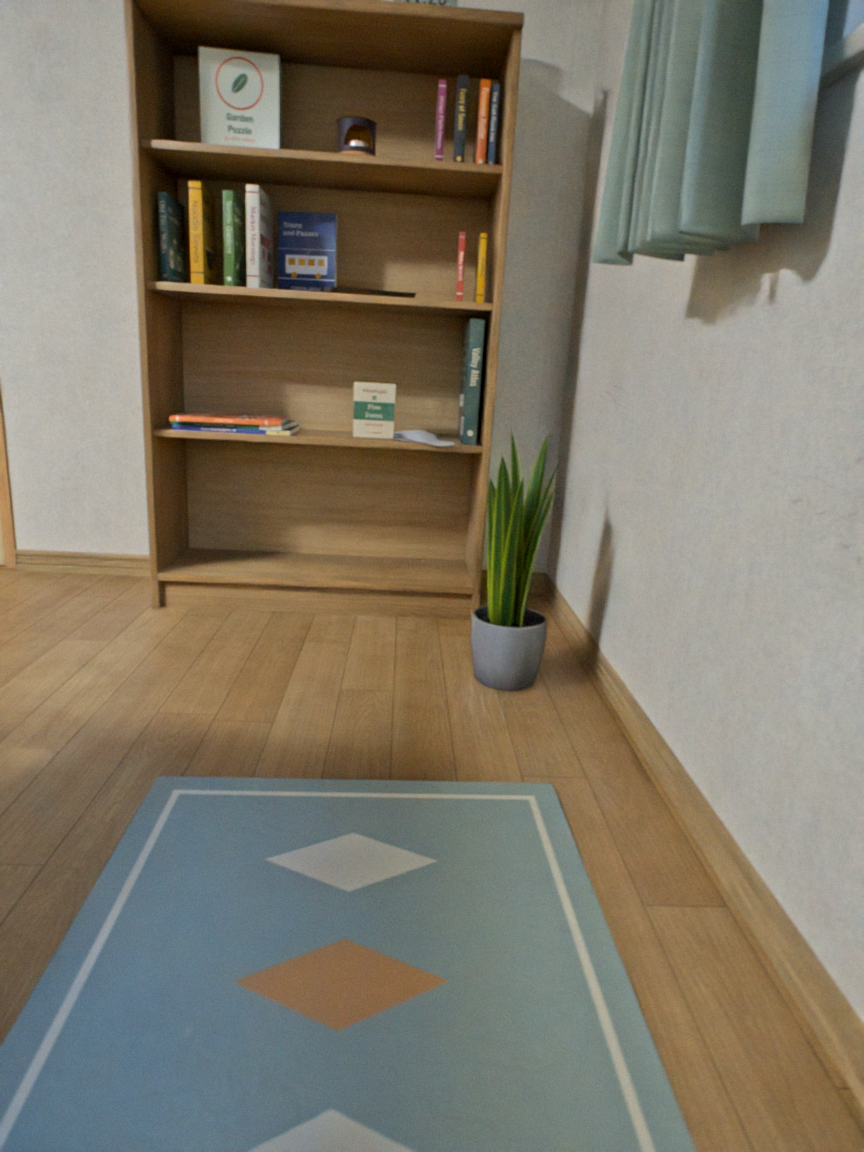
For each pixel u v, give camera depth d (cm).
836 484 70.4
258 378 187.6
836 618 69.5
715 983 73.7
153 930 75.6
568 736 123.9
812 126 69.4
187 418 165.0
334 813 97.6
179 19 150.3
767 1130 59.2
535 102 174.8
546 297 186.7
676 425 112.7
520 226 182.0
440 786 105.5
